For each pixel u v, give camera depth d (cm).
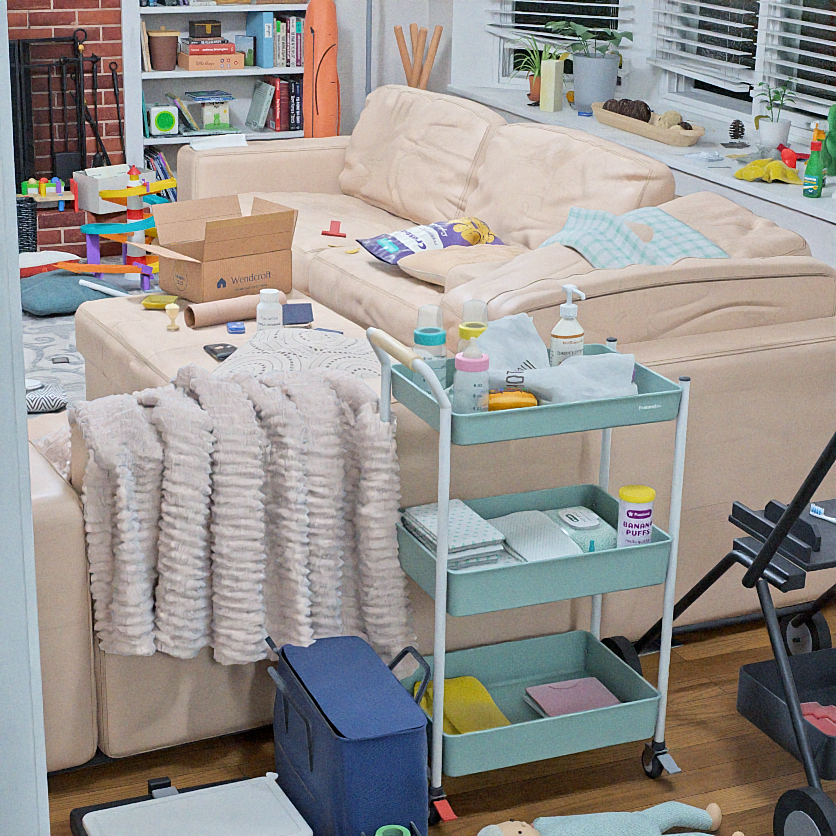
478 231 533.2
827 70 656.4
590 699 340.4
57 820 319.1
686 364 365.7
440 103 605.2
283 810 300.7
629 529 318.2
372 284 521.3
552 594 312.6
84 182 721.6
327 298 543.8
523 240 538.1
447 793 331.1
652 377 319.7
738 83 709.3
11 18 727.6
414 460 340.3
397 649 329.9
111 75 751.0
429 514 322.4
